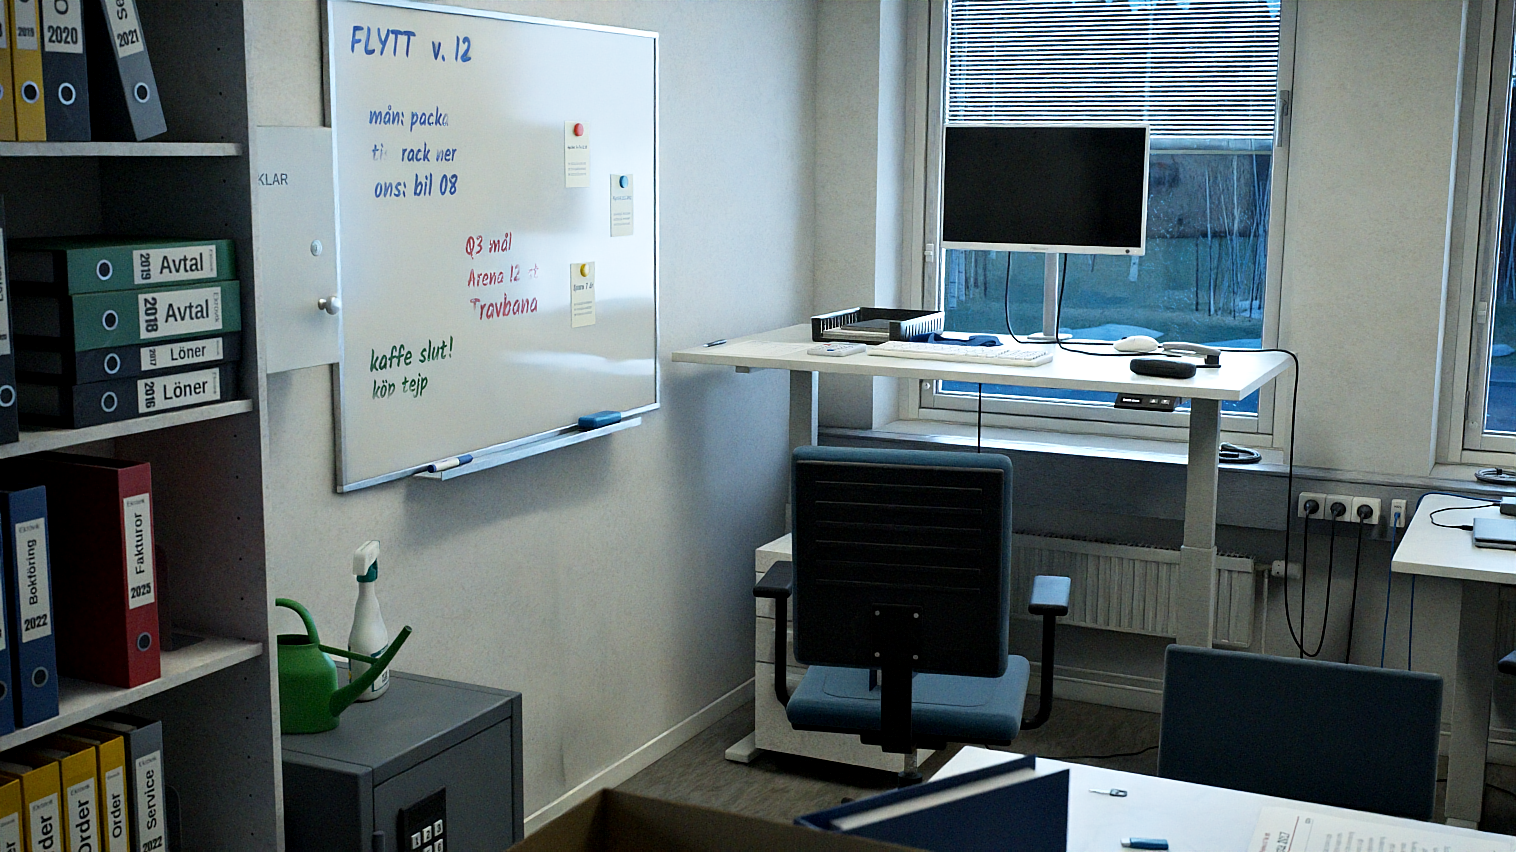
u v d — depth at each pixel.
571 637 4.067
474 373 3.601
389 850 2.758
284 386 3.095
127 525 2.380
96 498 2.383
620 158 4.070
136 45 2.330
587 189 3.947
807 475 3.301
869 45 4.992
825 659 3.402
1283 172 4.758
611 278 4.076
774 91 4.829
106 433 2.326
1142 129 4.242
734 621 4.866
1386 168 4.423
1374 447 4.536
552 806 4.026
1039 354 4.111
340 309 3.189
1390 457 4.522
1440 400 4.653
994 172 4.424
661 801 1.391
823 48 5.057
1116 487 4.736
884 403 5.238
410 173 3.353
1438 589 4.517
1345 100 4.443
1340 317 4.526
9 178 2.499
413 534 3.477
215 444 2.625
